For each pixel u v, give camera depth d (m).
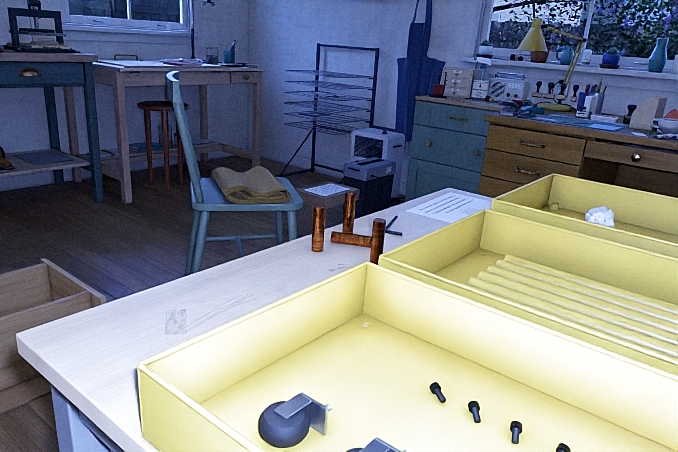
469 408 0.492
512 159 2.472
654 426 0.471
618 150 2.184
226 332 0.484
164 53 3.980
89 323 0.603
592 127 2.274
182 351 0.449
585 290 0.731
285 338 0.554
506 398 0.519
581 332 0.522
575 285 0.740
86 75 3.015
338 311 0.618
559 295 0.722
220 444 0.365
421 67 3.539
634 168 2.819
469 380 0.543
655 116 2.322
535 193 1.059
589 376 0.498
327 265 0.800
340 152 4.179
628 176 2.845
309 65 4.183
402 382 0.532
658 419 0.467
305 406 0.460
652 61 2.674
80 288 1.752
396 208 1.096
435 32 3.462
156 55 3.935
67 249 2.577
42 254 2.504
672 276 0.728
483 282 0.729
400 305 0.620
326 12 3.970
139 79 3.146
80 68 2.980
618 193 1.048
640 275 0.753
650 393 0.467
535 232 0.835
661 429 0.468
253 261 0.796
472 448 0.451
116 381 0.509
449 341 0.588
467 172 3.022
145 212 3.157
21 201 3.197
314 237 0.839
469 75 3.141
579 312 0.679
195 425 0.381
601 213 0.965
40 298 1.896
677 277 0.725
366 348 0.586
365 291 0.650
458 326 0.577
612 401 0.489
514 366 0.545
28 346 0.556
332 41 3.994
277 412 0.437
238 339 0.499
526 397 0.522
